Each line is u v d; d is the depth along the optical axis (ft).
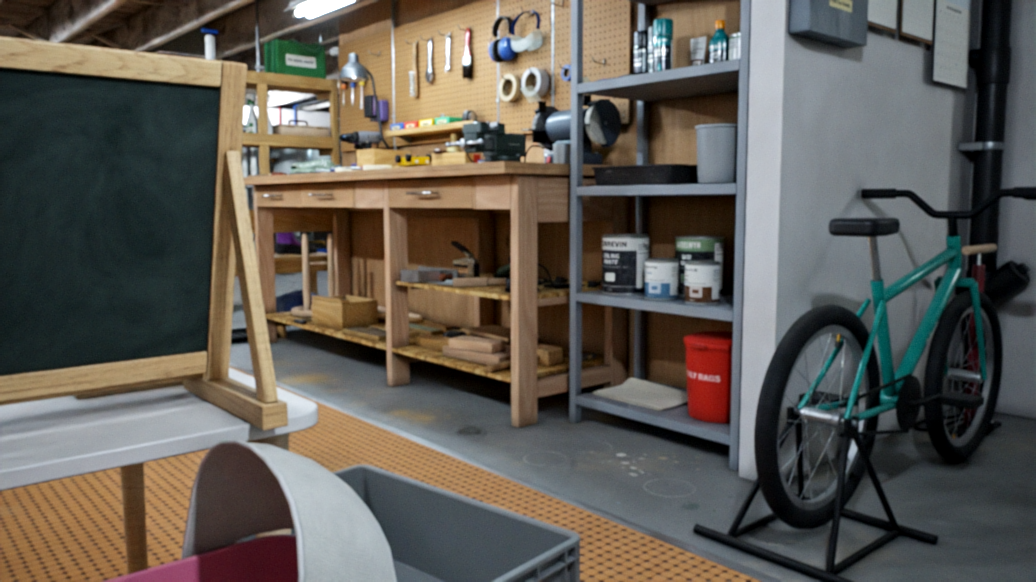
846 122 7.484
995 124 9.043
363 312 12.544
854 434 5.735
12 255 2.895
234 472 3.043
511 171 8.452
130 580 2.823
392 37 13.451
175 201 3.211
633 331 9.964
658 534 6.021
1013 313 9.332
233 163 3.244
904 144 8.329
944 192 9.103
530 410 9.020
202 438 3.064
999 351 8.120
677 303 7.962
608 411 8.678
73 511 6.460
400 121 13.461
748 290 7.116
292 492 2.455
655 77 7.872
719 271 7.882
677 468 7.554
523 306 8.828
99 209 3.036
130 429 3.110
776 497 5.456
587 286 10.037
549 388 9.195
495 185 8.925
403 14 13.327
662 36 8.403
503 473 7.373
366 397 10.323
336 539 2.440
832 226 6.034
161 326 3.337
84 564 5.511
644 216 9.602
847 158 7.549
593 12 9.975
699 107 8.982
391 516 5.478
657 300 8.194
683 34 9.076
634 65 9.093
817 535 6.026
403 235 10.843
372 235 14.588
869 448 6.302
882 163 8.032
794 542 5.903
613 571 5.407
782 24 6.684
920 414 9.142
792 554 5.702
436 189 9.791
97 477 7.262
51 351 3.087
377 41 13.833
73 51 2.800
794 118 6.880
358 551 2.494
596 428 8.894
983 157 9.135
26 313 2.987
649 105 9.520
